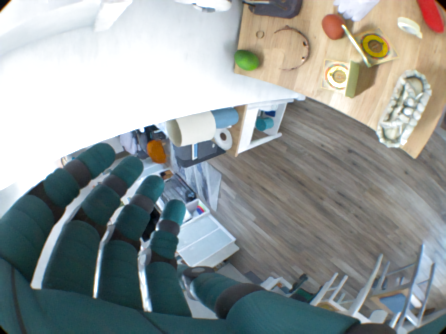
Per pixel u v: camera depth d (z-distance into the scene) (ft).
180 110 1.854
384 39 0.520
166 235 0.265
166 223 0.284
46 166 5.119
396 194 2.513
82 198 9.170
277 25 1.112
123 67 1.118
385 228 2.889
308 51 1.087
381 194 2.847
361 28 0.611
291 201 5.334
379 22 0.452
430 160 1.638
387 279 2.824
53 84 0.765
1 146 0.587
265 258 8.455
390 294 1.647
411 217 2.220
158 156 11.959
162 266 0.214
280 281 7.756
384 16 0.373
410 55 0.436
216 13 1.175
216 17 1.217
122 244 0.196
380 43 0.570
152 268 0.206
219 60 1.677
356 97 1.002
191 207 11.927
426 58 0.327
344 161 3.413
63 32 0.512
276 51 1.308
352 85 0.876
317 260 5.325
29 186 3.173
